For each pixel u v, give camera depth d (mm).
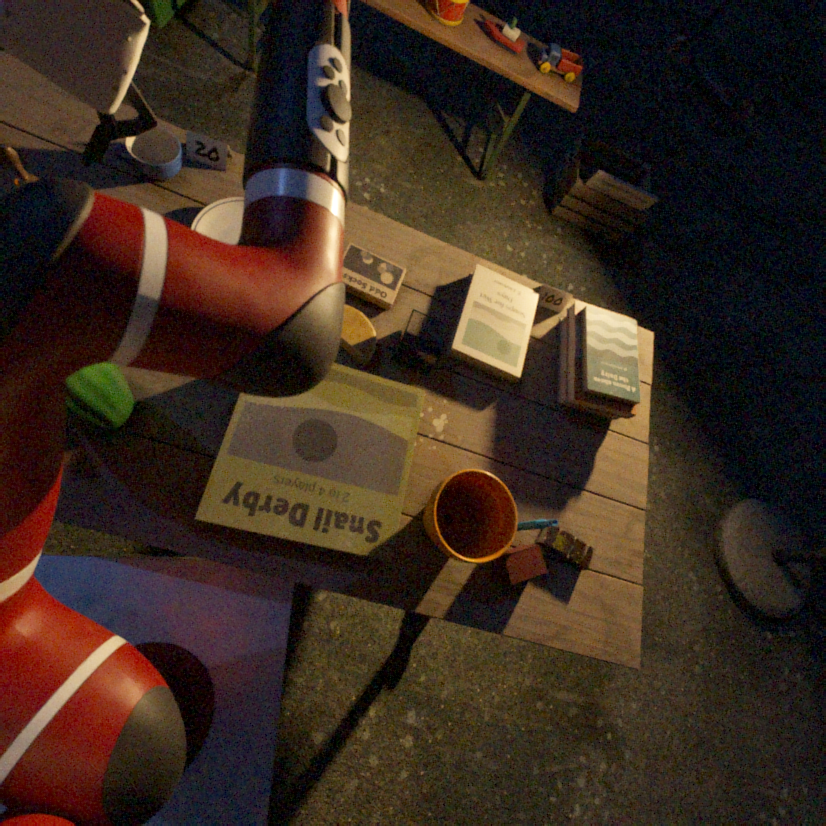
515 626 776
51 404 286
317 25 396
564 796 1406
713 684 1679
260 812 690
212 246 298
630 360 928
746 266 2541
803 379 2384
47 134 797
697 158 2729
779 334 2441
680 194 2564
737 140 2933
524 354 918
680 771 1541
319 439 712
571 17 2794
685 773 1544
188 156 864
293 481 681
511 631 772
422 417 845
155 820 652
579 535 868
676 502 1887
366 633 1382
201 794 676
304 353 339
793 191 2946
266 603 778
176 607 738
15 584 370
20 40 394
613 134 2550
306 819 1199
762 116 3132
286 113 369
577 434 938
